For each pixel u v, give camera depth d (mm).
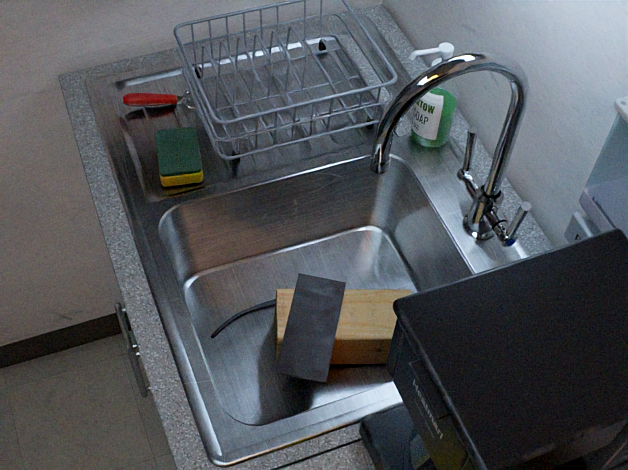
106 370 2064
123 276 1149
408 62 1447
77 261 1839
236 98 1379
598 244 815
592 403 708
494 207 1159
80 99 1358
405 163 1300
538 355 736
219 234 1312
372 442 972
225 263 1371
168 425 1018
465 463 707
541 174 1206
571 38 1037
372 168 1006
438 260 1273
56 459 1913
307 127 1344
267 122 1343
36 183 1602
